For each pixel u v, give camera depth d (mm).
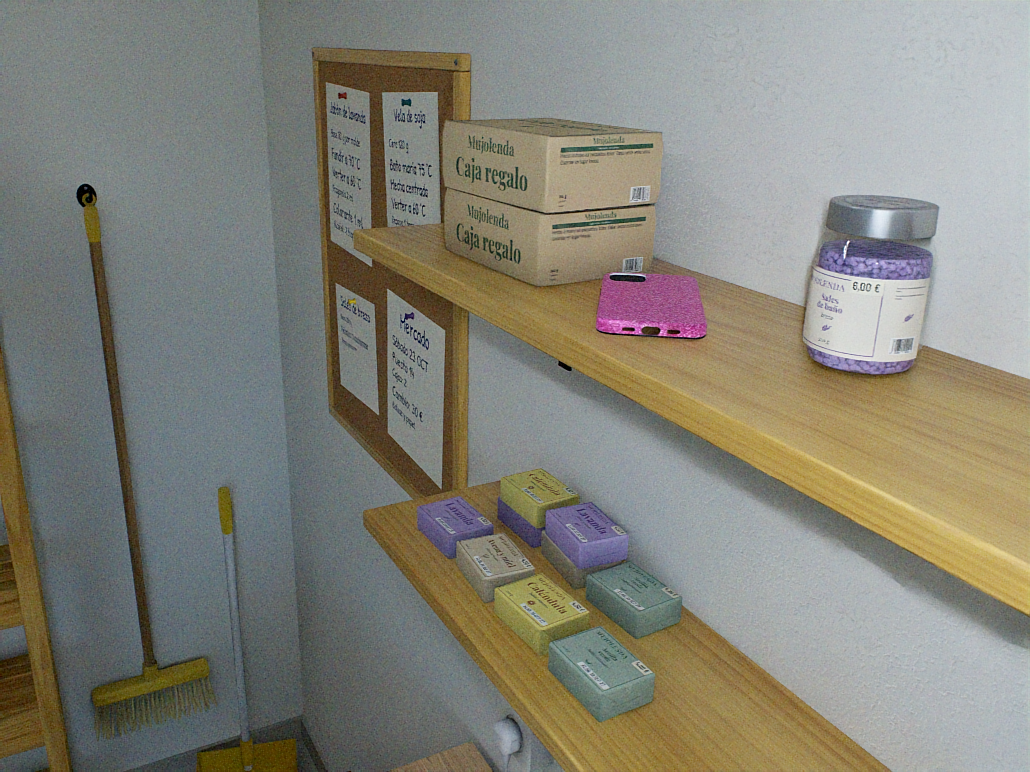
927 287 561
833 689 781
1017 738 636
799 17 709
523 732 1244
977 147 598
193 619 2336
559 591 911
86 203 1883
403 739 1830
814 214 724
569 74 990
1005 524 404
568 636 843
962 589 656
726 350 629
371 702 1987
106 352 1984
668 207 878
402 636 1744
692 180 843
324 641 2265
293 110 1859
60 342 1985
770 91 745
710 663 858
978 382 578
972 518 408
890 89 648
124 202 1960
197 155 2001
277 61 1905
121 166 1936
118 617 2239
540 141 747
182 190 2008
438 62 1221
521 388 1187
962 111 604
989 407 537
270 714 2535
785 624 821
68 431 2050
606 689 774
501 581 940
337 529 2023
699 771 729
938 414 525
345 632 2087
